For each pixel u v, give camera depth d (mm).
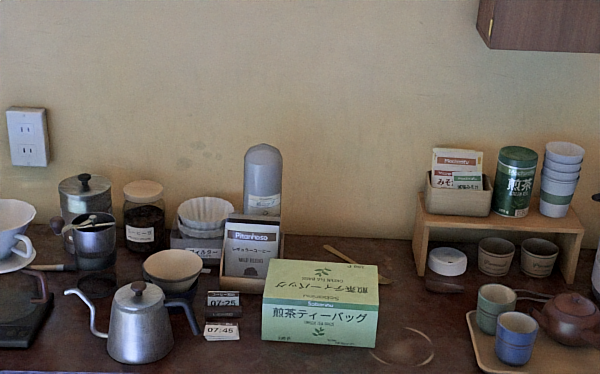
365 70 1704
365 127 1757
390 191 1822
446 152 1718
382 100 1731
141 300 1418
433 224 1665
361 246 1818
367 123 1754
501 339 1449
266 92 1725
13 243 1448
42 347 1464
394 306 1620
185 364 1437
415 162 1792
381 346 1506
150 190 1717
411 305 1626
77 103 1738
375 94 1726
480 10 1626
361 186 1817
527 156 1662
